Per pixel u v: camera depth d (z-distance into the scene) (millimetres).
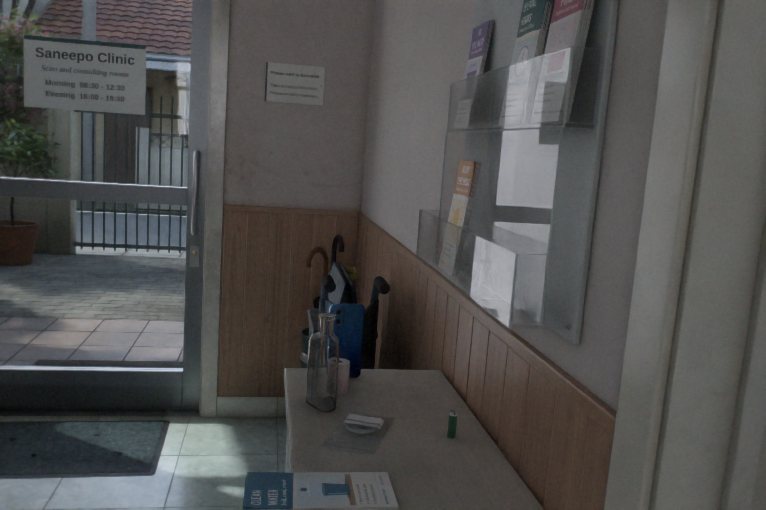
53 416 3010
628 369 758
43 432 2833
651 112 761
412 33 2101
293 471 1018
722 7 645
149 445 2785
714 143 662
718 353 701
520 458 1078
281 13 2902
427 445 1140
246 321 3082
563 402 931
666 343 698
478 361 1302
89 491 2408
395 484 1000
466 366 1376
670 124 698
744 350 705
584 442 867
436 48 1783
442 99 1697
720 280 687
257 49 2910
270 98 2947
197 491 2462
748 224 682
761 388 701
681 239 681
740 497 719
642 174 774
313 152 3018
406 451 1112
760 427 708
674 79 695
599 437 828
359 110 3022
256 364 3122
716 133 661
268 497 909
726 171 669
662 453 711
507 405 1140
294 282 3089
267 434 2983
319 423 1200
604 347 844
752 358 693
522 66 1056
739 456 710
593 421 845
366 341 1874
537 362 1017
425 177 1845
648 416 715
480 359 1290
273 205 3027
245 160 2976
